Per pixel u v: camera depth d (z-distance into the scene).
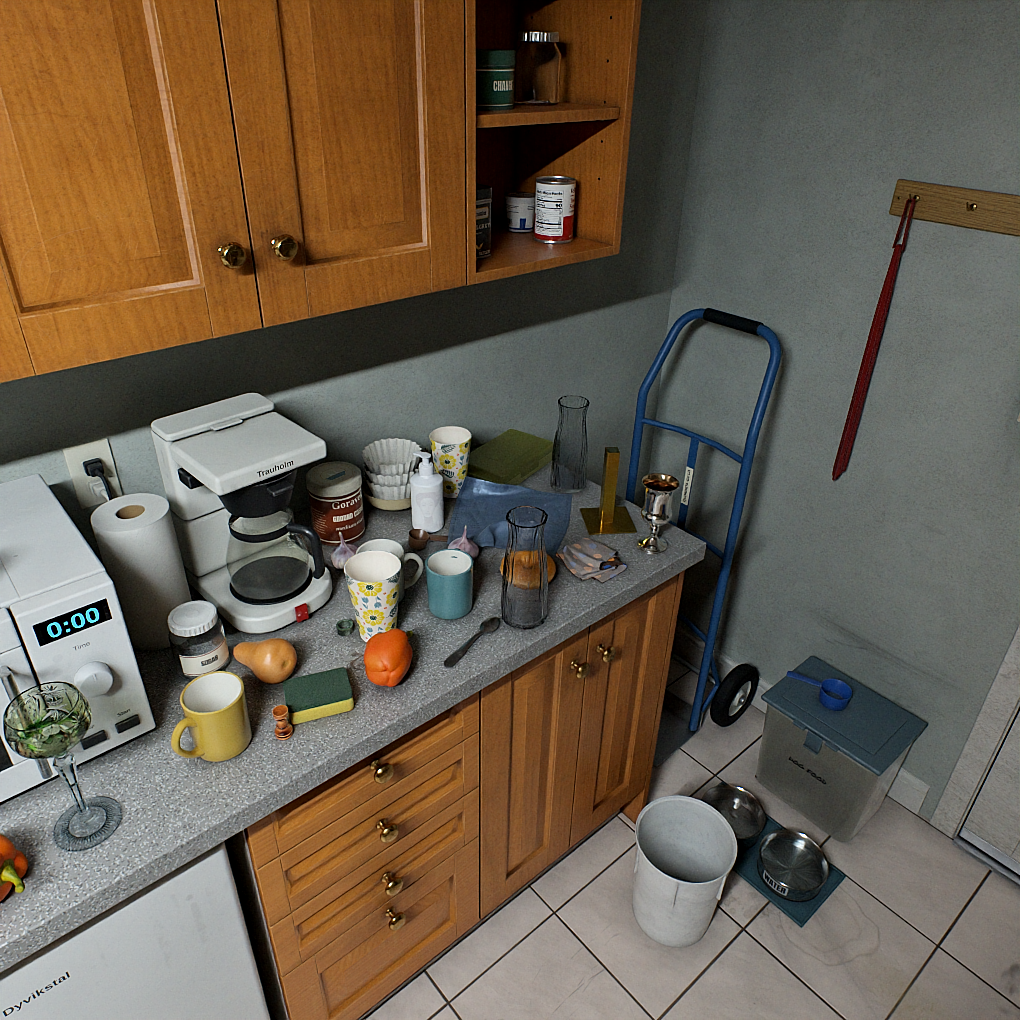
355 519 1.522
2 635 0.912
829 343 1.871
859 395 1.809
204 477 1.152
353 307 1.168
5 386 1.196
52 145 0.846
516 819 1.602
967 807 1.987
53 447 1.276
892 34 1.561
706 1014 1.657
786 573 2.185
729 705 2.264
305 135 1.024
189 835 0.978
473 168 1.208
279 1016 1.446
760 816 2.036
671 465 2.386
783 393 2.010
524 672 1.394
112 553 1.170
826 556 2.068
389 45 1.045
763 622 2.307
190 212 0.965
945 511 1.787
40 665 0.957
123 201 0.913
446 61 1.107
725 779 2.183
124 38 0.852
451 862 1.493
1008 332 1.573
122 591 1.208
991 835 1.963
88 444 1.306
